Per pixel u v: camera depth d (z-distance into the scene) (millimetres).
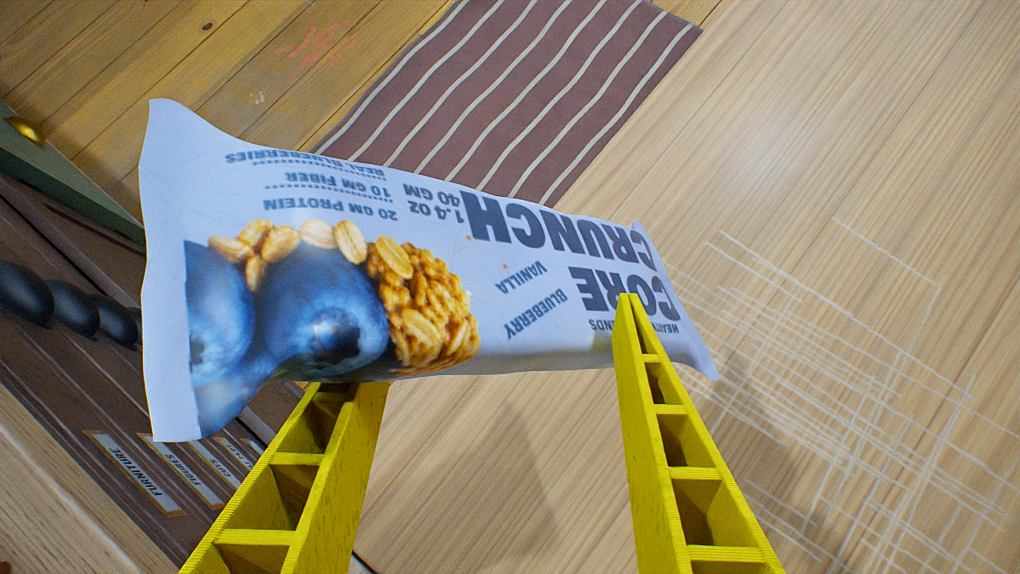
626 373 120
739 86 322
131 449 474
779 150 311
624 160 311
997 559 253
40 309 550
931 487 262
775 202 302
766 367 279
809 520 259
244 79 1395
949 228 296
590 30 1402
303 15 1443
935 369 276
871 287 288
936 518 258
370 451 114
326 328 90
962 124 312
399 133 1334
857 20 332
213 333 85
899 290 287
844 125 314
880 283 289
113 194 1318
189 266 88
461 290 114
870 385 275
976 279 288
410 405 278
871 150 309
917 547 255
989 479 262
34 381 453
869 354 279
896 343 280
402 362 100
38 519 306
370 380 103
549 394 278
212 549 79
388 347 96
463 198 130
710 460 94
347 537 100
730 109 318
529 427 273
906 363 277
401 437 274
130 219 1149
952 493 261
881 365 277
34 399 433
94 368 557
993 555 253
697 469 92
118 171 1333
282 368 87
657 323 163
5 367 443
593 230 163
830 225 298
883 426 270
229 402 81
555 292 136
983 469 263
